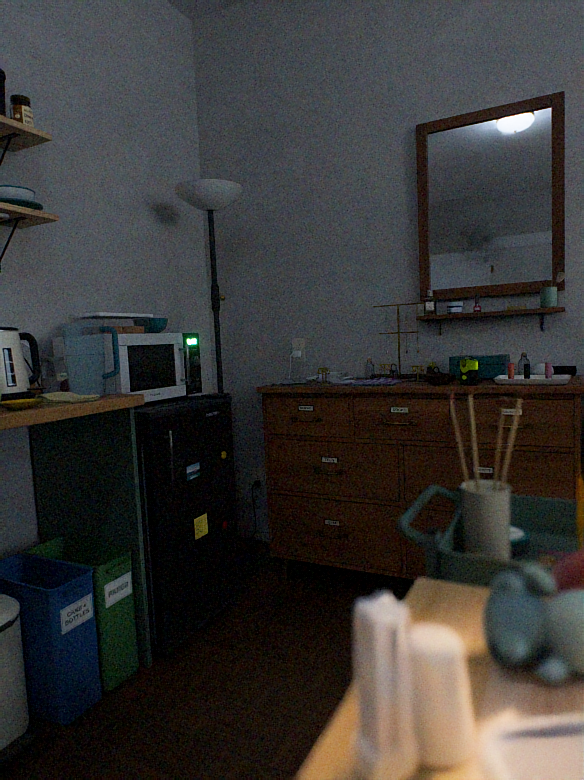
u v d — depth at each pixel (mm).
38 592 1481
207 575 1982
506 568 666
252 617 2052
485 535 771
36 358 1669
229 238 2779
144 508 1773
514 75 2108
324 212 2526
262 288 2719
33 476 1938
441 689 375
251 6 2594
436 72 2239
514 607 473
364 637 348
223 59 2693
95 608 1617
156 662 1787
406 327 2401
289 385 2217
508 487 789
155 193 2513
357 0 2359
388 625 336
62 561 1655
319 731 1437
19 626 1455
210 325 2887
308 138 2527
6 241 1845
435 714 376
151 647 1810
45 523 1920
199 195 2256
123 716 1532
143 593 1733
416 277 2359
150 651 1762
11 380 1524
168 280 2595
